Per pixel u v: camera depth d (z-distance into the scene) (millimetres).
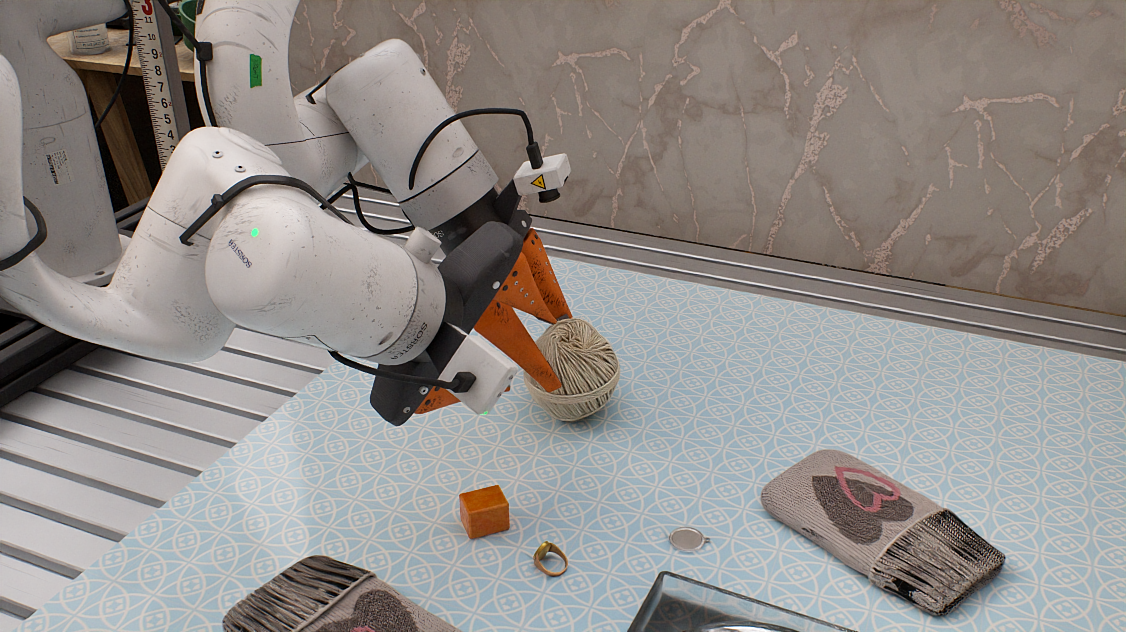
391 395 688
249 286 534
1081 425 839
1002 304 1033
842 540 689
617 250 1143
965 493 761
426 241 628
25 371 882
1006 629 642
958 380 900
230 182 564
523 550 704
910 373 910
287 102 700
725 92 1072
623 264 1111
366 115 733
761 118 1069
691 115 1098
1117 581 680
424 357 660
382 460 794
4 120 481
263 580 677
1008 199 1008
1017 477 778
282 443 813
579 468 786
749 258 1126
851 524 698
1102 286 1010
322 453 801
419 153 737
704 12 1043
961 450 808
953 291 1058
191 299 581
